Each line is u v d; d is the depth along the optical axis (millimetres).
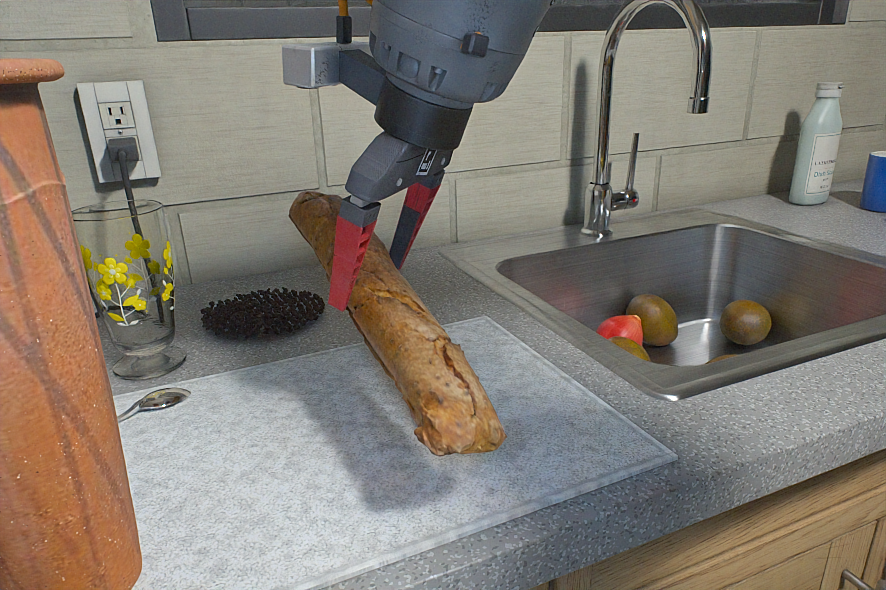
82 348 307
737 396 551
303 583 367
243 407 552
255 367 622
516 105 978
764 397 548
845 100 1267
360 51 447
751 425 509
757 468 471
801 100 1218
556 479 447
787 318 983
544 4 371
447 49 365
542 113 1001
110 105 742
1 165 260
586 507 425
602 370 602
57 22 715
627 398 553
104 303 580
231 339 694
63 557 319
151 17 751
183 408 554
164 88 778
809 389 558
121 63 752
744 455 472
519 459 470
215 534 407
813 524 613
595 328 1020
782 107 1204
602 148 970
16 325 275
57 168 295
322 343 677
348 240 424
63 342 295
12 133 264
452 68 372
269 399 564
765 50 1142
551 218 1074
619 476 448
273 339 691
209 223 852
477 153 979
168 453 491
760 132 1202
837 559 656
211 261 870
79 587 329
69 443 306
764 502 579
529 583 410
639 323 950
